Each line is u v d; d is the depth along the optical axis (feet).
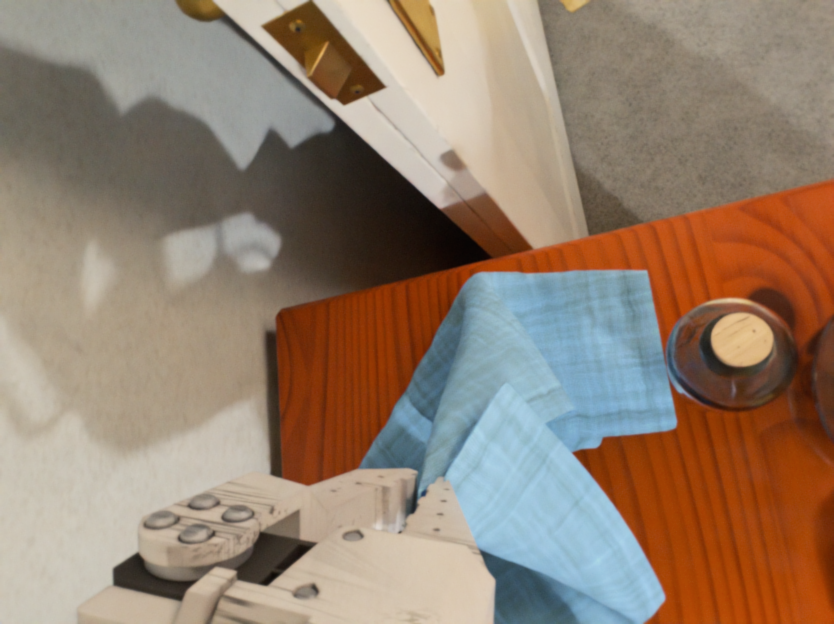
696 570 0.793
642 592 0.744
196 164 1.165
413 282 1.061
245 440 1.146
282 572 0.345
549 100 3.250
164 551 0.325
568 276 0.908
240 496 0.395
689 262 0.862
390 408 1.036
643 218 3.684
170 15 1.176
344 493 0.493
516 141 1.832
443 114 0.951
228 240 1.212
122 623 0.298
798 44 3.467
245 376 1.182
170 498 0.955
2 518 0.718
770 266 0.816
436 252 2.443
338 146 1.772
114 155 0.980
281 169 1.451
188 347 1.053
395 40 0.796
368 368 1.069
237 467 1.112
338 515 0.459
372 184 1.957
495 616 0.875
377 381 1.056
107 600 0.317
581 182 3.898
